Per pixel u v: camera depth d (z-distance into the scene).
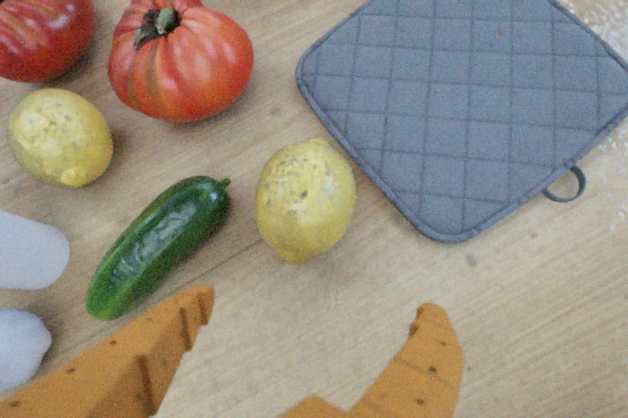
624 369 0.212
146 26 0.244
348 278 0.244
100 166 0.260
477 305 0.230
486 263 0.236
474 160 0.243
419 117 0.256
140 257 0.224
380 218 0.252
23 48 0.265
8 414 0.059
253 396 0.232
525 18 0.266
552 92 0.248
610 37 0.267
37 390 0.066
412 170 0.246
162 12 0.236
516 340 0.223
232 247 0.258
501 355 0.221
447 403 0.066
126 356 0.076
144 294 0.238
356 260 0.246
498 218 0.234
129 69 0.246
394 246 0.246
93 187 0.284
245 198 0.267
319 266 0.248
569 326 0.221
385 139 0.254
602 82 0.246
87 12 0.288
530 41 0.261
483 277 0.234
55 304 0.263
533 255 0.234
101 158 0.257
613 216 0.235
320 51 0.279
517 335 0.223
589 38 0.257
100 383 0.068
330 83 0.270
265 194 0.207
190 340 0.099
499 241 0.239
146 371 0.078
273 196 0.203
